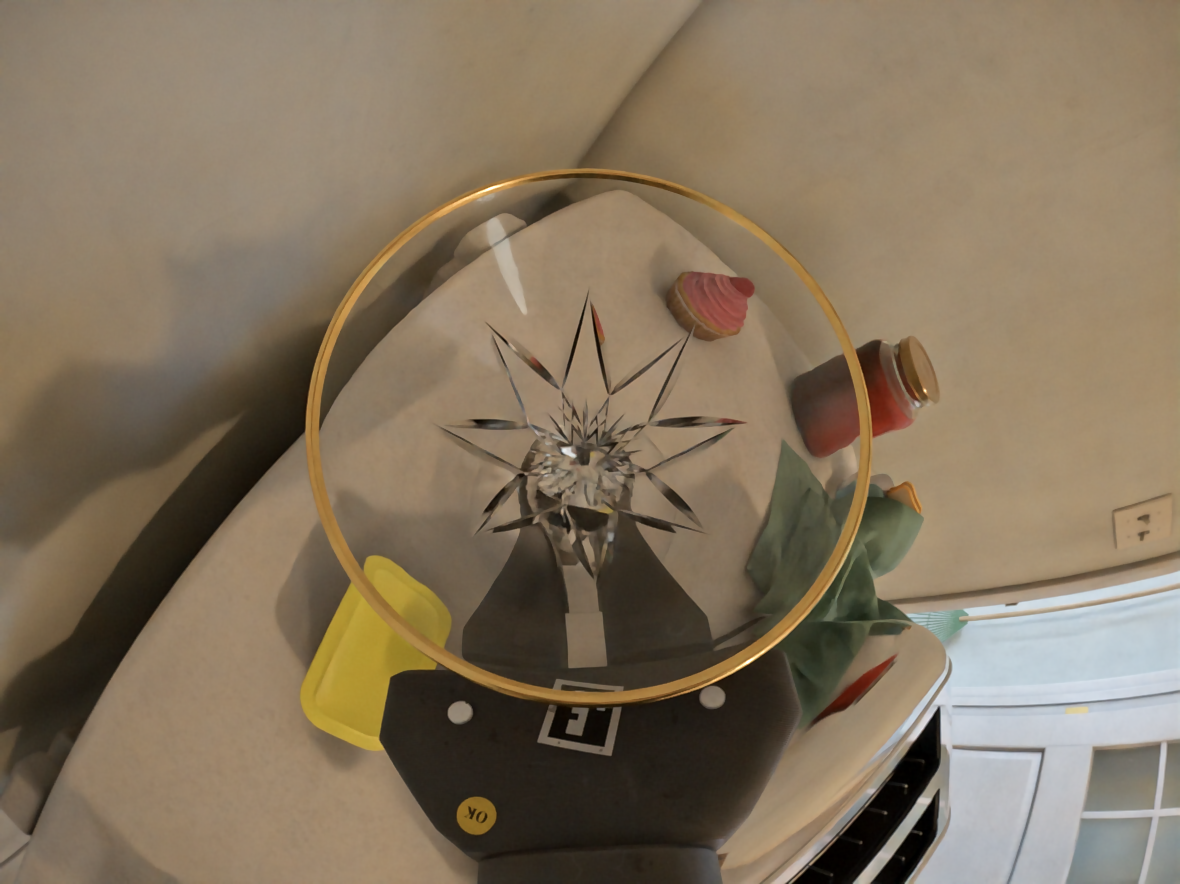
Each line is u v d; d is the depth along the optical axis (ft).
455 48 0.570
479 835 0.193
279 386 1.041
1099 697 2.247
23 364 0.238
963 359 1.443
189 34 0.195
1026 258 1.021
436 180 0.953
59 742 0.375
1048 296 1.042
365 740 0.521
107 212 0.262
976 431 1.607
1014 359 1.287
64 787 0.256
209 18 0.199
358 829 0.562
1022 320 1.171
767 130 1.278
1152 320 0.758
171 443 0.691
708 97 1.285
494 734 0.256
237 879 0.391
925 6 0.664
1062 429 1.293
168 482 0.755
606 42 0.920
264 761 0.526
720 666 0.226
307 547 0.695
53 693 0.476
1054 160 0.739
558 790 0.220
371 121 0.582
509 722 0.265
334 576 0.706
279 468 0.708
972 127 0.860
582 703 0.212
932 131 0.956
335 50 0.385
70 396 0.348
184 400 0.659
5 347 0.199
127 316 0.394
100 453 0.471
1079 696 2.477
